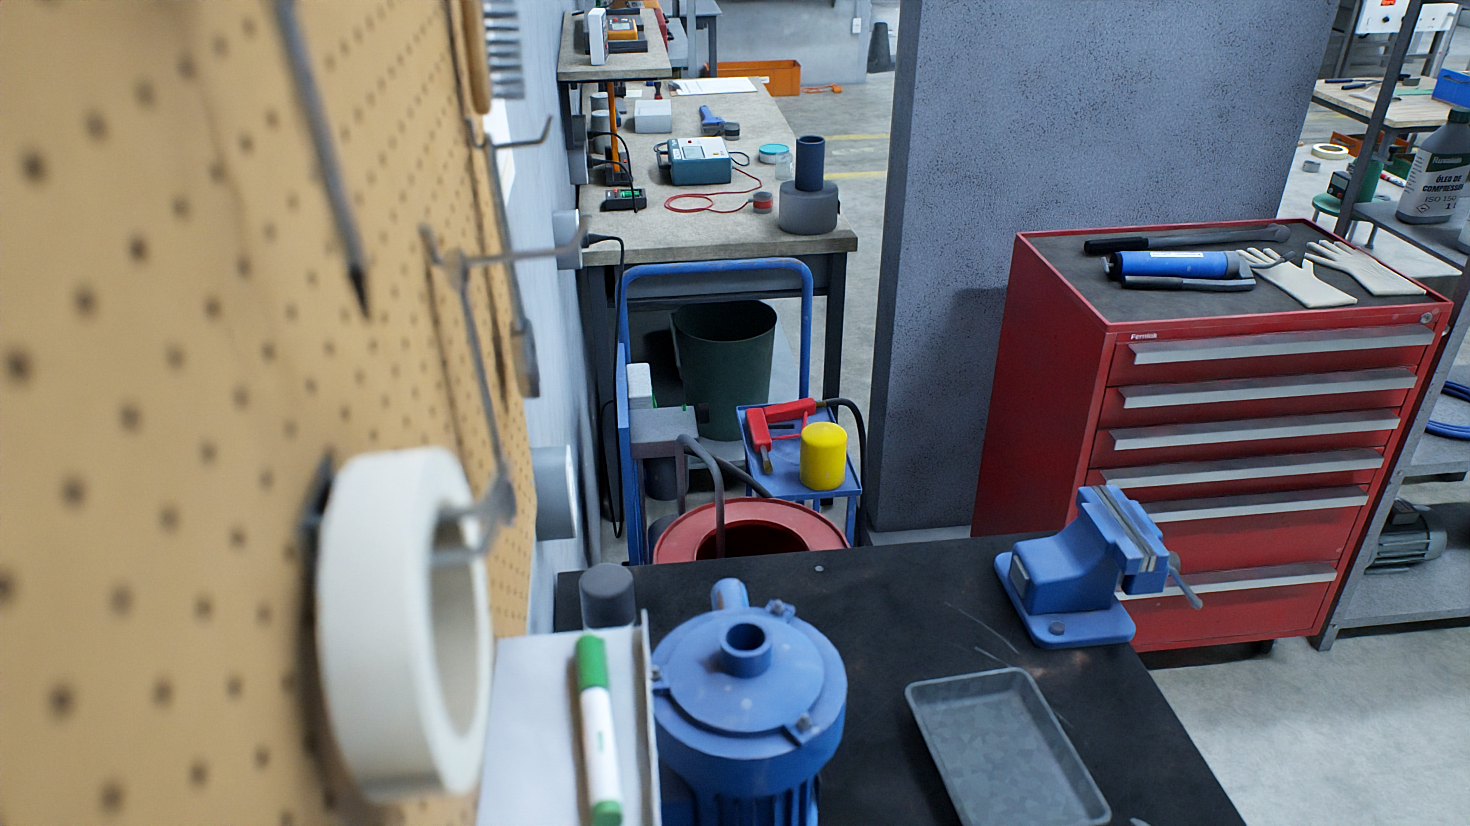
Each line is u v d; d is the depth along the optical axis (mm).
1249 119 2225
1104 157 2231
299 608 285
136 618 194
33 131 171
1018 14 2044
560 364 1719
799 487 1980
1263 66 2164
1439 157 2032
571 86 2880
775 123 3366
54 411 172
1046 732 1075
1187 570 2132
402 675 277
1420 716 2245
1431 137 2045
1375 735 2200
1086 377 1879
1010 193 2250
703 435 2924
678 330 2788
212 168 246
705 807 851
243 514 250
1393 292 1893
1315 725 2225
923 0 2007
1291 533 2111
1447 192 2073
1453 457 2157
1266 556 2138
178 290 222
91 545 180
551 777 557
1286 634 2279
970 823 992
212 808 221
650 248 2429
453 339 566
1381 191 3115
